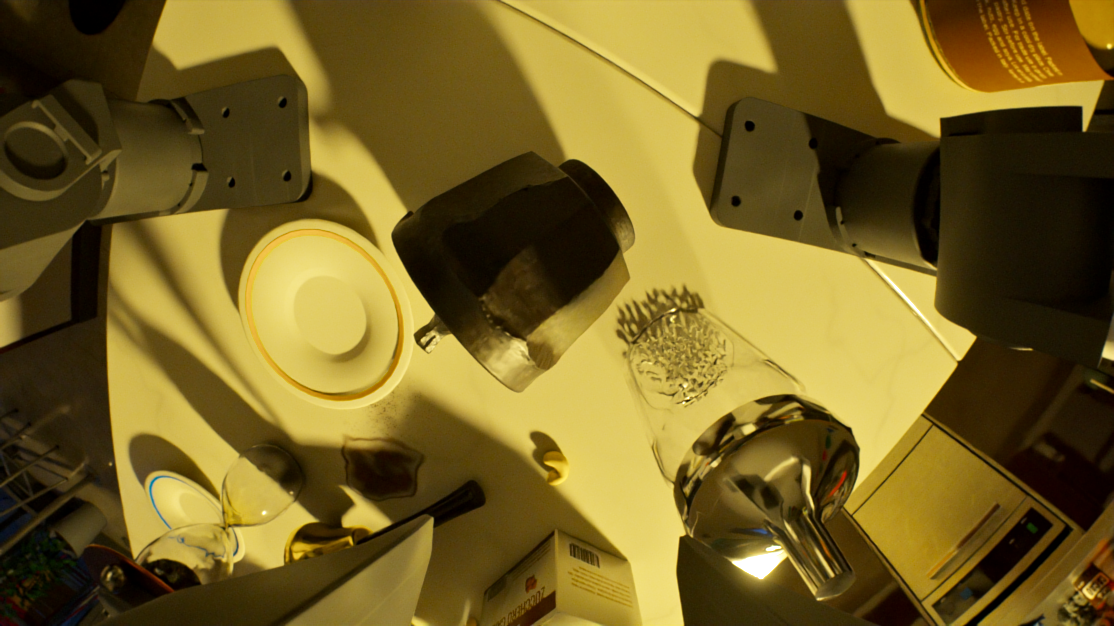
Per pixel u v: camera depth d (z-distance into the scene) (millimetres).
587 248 138
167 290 212
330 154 187
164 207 169
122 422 254
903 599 841
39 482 1607
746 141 176
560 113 182
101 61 827
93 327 1192
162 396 243
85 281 1055
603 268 143
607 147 188
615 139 187
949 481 902
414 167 191
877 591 928
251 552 305
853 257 207
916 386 240
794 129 173
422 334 165
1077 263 65
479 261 127
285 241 190
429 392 238
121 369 235
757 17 161
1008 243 80
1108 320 56
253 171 179
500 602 274
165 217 195
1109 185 54
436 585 309
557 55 172
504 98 179
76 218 97
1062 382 670
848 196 171
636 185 195
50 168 83
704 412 244
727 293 216
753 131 174
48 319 932
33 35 735
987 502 765
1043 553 576
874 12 154
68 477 1552
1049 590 494
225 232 200
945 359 232
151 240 200
